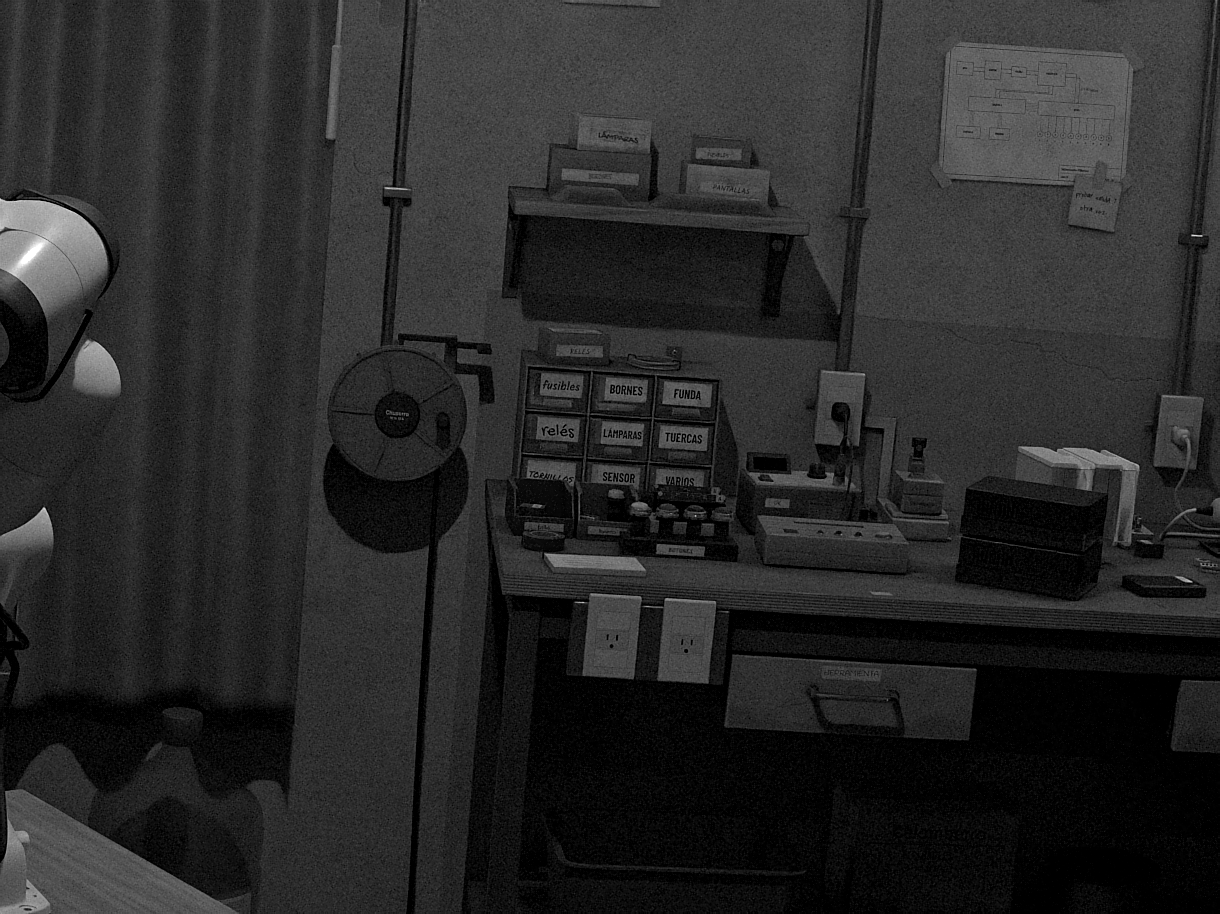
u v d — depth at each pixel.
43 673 4.635
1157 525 4.698
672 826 4.517
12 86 4.500
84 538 4.630
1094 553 4.174
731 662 4.091
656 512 4.229
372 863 4.790
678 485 4.388
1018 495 4.143
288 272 4.550
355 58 4.599
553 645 4.742
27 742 4.749
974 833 4.557
